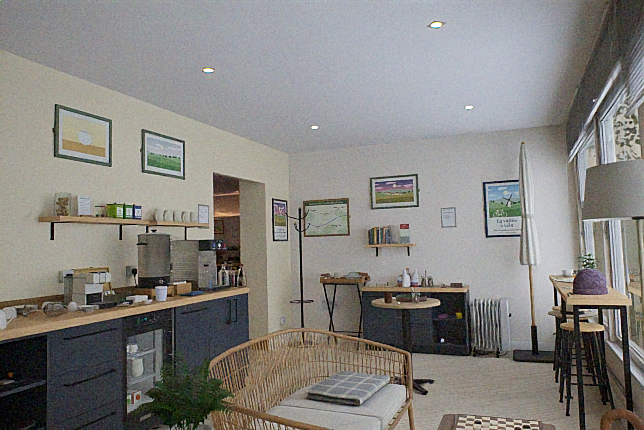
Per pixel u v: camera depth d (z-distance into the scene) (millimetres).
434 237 5758
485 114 4792
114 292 3552
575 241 5171
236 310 4096
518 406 3599
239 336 4184
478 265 5545
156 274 3512
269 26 2736
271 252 5996
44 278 3122
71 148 3354
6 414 2586
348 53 3159
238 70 3408
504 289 5422
